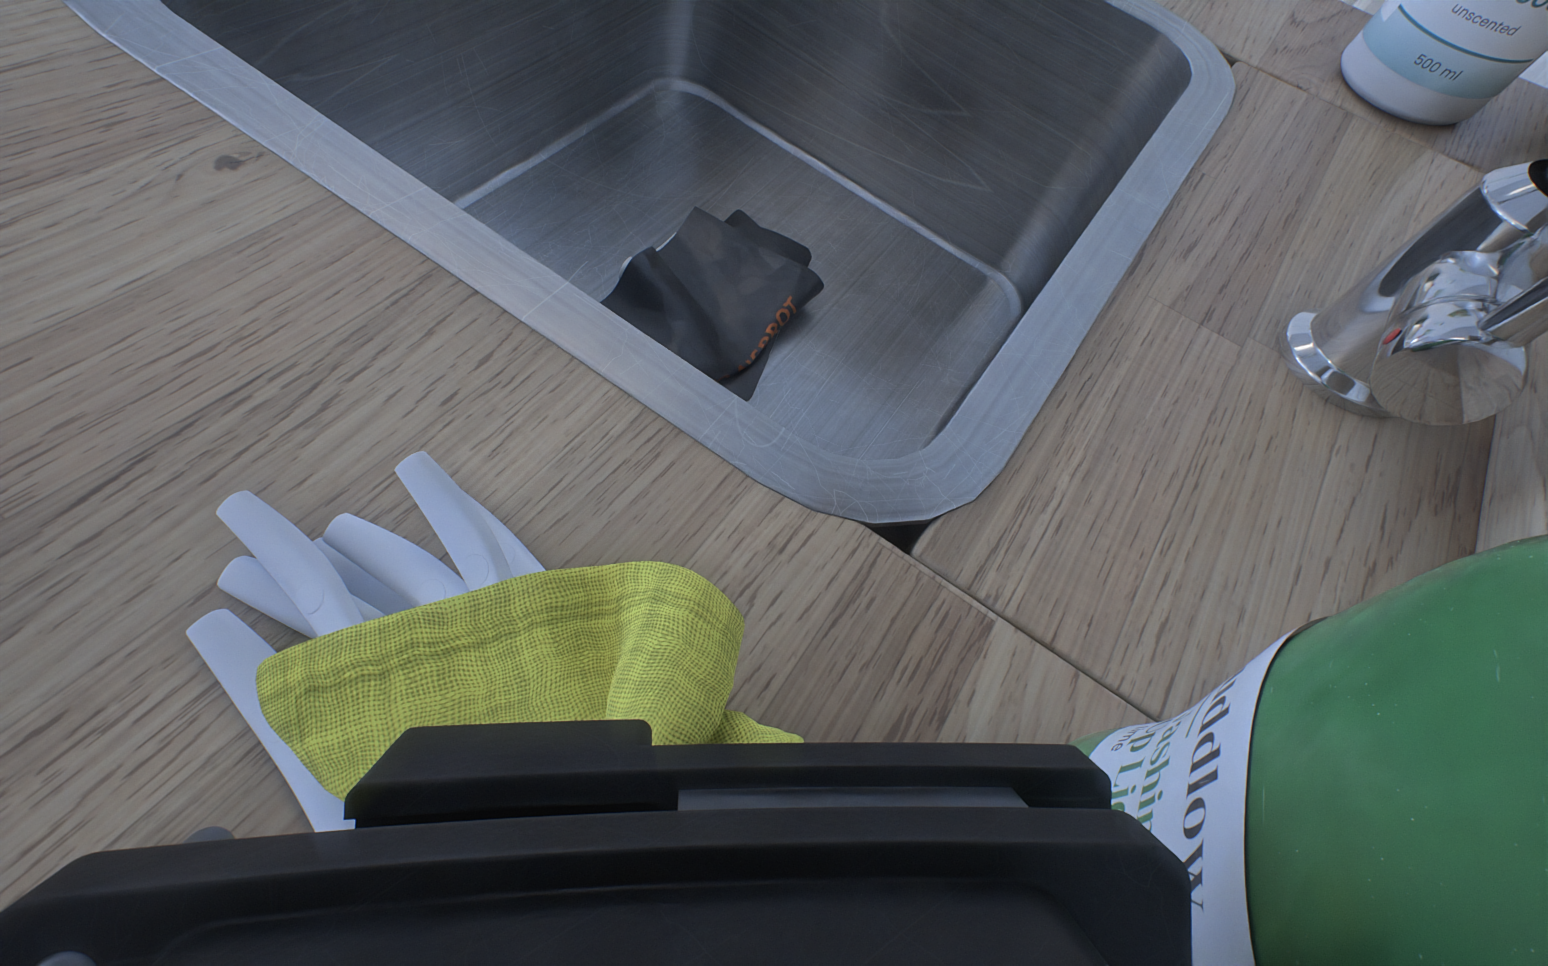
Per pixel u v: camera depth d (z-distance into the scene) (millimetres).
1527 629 95
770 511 257
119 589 205
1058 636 257
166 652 200
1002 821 89
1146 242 379
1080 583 270
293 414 238
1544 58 660
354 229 279
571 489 245
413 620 185
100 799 183
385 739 175
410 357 257
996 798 100
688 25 630
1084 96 526
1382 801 97
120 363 236
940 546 265
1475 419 283
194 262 258
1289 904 103
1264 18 520
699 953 73
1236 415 330
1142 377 330
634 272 489
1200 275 374
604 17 566
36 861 177
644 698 168
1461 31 450
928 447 284
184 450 226
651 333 489
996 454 290
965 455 286
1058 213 574
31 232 251
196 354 242
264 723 191
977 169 589
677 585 192
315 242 272
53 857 177
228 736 193
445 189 527
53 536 209
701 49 644
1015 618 257
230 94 295
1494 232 295
